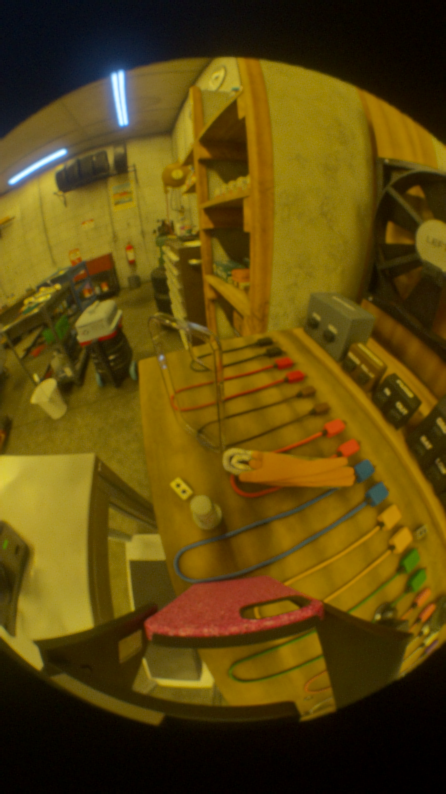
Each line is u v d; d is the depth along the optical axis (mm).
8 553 101
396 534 147
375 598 102
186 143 1277
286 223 328
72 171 1263
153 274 1806
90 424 1386
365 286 346
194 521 183
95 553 157
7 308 2190
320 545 168
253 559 168
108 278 3460
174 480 235
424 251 147
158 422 296
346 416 284
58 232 2312
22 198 1275
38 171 997
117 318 1361
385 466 218
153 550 713
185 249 818
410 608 65
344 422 269
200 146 371
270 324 511
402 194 143
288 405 306
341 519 181
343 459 203
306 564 156
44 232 2146
